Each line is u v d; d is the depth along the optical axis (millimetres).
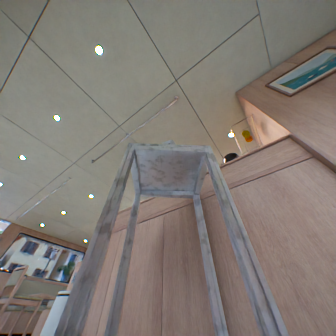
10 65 1418
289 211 665
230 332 540
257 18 1189
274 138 1186
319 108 846
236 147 2050
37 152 2140
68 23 1217
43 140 1999
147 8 1157
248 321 531
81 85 1535
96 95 1601
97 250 368
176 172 887
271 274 572
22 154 2168
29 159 2233
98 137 1960
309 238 571
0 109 1713
